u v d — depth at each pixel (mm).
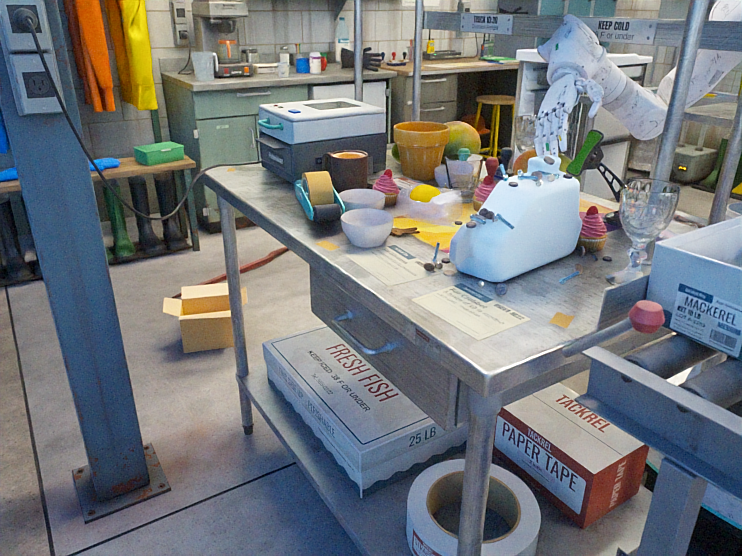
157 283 2992
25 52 1202
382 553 1275
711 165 4706
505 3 4756
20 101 1206
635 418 767
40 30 1166
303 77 3481
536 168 1019
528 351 796
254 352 2419
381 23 4342
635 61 3285
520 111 3601
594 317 882
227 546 1567
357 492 1421
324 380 1599
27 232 3584
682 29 1157
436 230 1202
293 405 1675
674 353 776
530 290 962
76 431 1974
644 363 751
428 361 903
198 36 3517
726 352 758
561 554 1277
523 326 856
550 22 1411
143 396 2148
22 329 2571
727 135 4567
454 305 910
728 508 1356
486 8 4790
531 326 857
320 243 1137
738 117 1077
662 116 1381
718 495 1368
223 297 2520
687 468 688
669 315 815
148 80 3195
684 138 4760
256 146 3510
